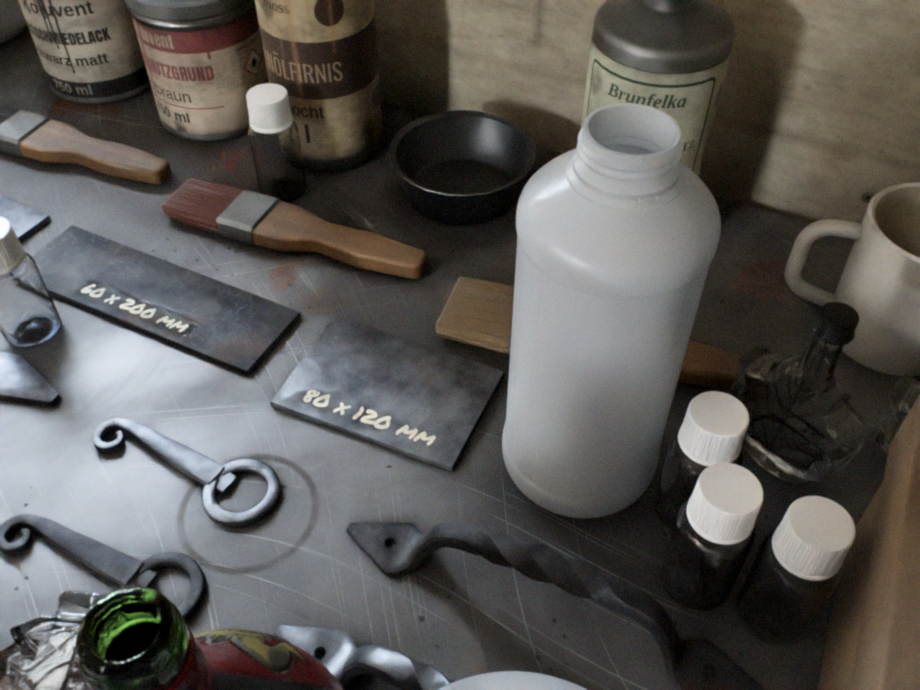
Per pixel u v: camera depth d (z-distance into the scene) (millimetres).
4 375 551
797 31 587
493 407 539
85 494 496
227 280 618
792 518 388
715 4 539
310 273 622
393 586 458
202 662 269
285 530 480
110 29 733
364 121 684
